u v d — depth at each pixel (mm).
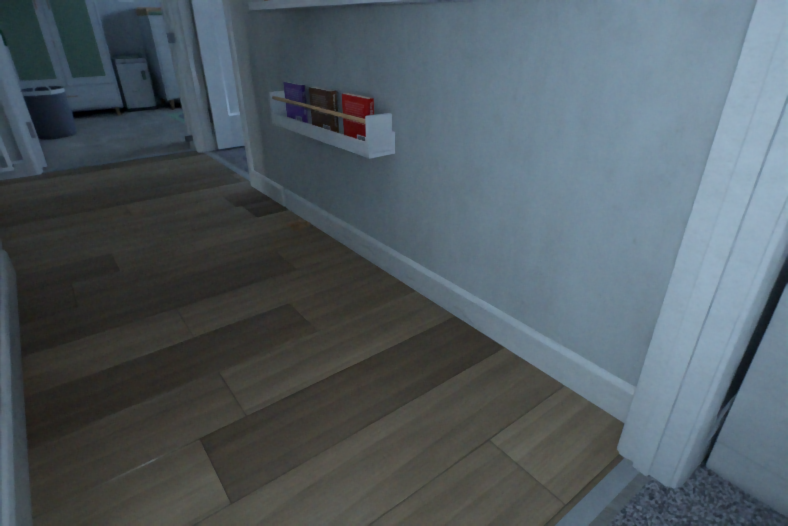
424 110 1285
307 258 1769
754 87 611
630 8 796
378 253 1678
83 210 2239
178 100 5304
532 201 1079
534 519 835
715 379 766
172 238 1940
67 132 3721
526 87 1004
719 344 740
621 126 866
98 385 1151
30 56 4010
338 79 1586
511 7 978
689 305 749
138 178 2701
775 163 617
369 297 1514
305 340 1311
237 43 2190
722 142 658
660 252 875
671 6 747
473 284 1330
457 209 1293
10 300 1386
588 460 947
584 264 1015
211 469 932
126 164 2973
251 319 1405
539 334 1173
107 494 884
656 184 845
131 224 2079
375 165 1556
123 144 3473
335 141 1526
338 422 1041
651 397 864
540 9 927
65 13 4046
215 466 939
